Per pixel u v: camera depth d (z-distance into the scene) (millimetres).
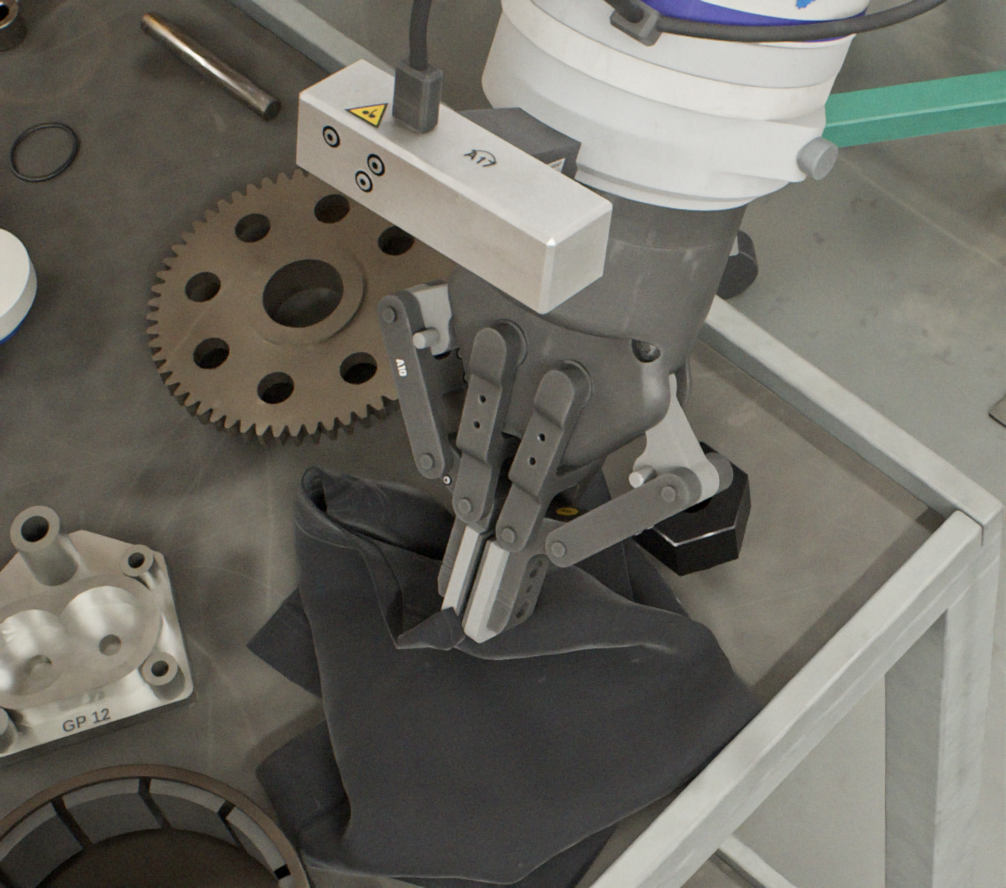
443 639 780
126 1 968
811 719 815
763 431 869
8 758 814
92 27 963
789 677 827
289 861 756
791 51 645
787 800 1741
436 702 797
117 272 907
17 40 958
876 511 854
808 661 829
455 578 774
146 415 878
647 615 804
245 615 842
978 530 834
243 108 940
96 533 857
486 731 797
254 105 931
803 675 811
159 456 871
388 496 824
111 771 771
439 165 613
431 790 783
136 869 794
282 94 943
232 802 765
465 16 2063
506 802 785
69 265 910
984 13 2051
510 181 614
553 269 608
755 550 848
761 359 866
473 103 2020
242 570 849
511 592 770
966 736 985
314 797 794
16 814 765
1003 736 1759
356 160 627
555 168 646
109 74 951
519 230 604
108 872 793
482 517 761
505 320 729
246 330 874
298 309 897
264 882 791
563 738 803
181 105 942
